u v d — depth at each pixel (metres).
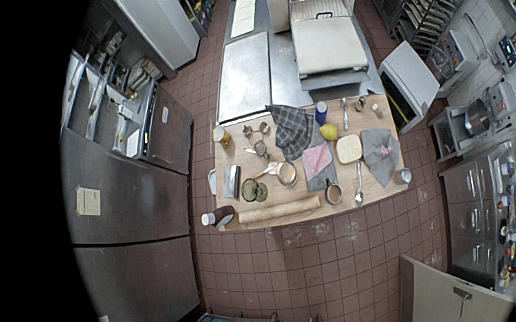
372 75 0.949
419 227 1.506
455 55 1.111
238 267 1.509
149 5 1.040
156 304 0.685
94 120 0.527
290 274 1.486
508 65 0.541
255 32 1.057
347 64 0.819
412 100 0.950
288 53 1.010
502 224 0.589
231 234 1.597
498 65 0.714
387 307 1.313
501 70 0.684
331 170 0.820
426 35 1.778
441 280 0.744
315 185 0.806
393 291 1.357
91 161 0.376
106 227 0.435
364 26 2.219
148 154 1.019
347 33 0.871
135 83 1.836
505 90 0.539
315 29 0.885
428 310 0.810
